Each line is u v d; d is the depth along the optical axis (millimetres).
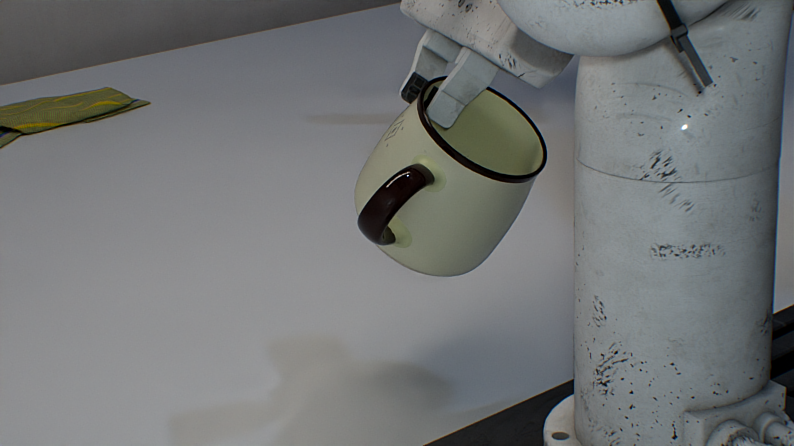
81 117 1556
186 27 1952
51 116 1538
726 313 683
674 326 682
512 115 920
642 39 582
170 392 945
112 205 1302
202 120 1552
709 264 672
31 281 1137
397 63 1754
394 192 835
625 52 595
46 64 1839
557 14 585
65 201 1317
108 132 1523
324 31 1937
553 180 1317
